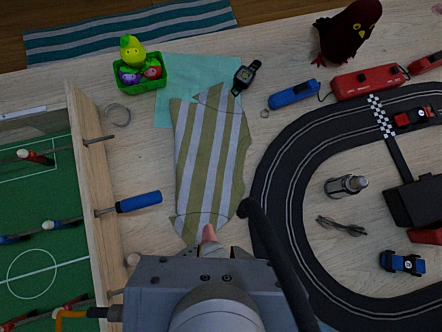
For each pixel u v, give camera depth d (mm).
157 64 524
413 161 563
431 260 510
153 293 153
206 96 569
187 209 495
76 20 1240
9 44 1184
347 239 510
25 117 422
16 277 430
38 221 455
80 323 419
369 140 561
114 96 559
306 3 1356
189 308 137
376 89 575
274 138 557
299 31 635
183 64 589
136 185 512
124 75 514
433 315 476
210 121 552
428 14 675
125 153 528
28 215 457
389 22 660
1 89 547
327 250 503
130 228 490
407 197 489
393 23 660
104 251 400
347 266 497
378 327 465
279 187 521
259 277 175
